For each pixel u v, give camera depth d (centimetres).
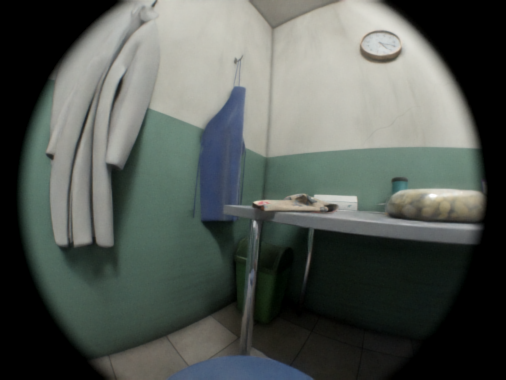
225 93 83.8
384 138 68.9
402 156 62.6
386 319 57.5
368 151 74.7
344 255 79.6
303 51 102.0
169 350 49.1
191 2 53.4
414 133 57.7
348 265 77.4
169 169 62.3
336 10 78.8
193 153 71.1
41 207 25.6
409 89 56.5
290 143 107.9
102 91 30.7
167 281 61.6
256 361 20.1
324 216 25.7
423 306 46.0
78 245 28.1
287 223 29.9
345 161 83.3
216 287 84.8
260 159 114.0
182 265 68.0
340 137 85.5
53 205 25.5
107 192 36.0
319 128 94.4
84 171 30.8
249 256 41.6
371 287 67.1
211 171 77.7
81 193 30.0
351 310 71.5
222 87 81.5
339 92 85.2
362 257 73.0
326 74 90.4
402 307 53.6
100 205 34.7
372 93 71.5
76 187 28.4
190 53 62.1
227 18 76.5
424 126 53.6
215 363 18.9
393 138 65.6
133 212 51.2
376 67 67.7
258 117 110.3
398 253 60.9
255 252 41.2
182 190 67.8
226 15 75.3
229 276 93.3
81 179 29.9
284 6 94.7
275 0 89.0
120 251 46.8
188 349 52.4
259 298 78.8
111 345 36.7
